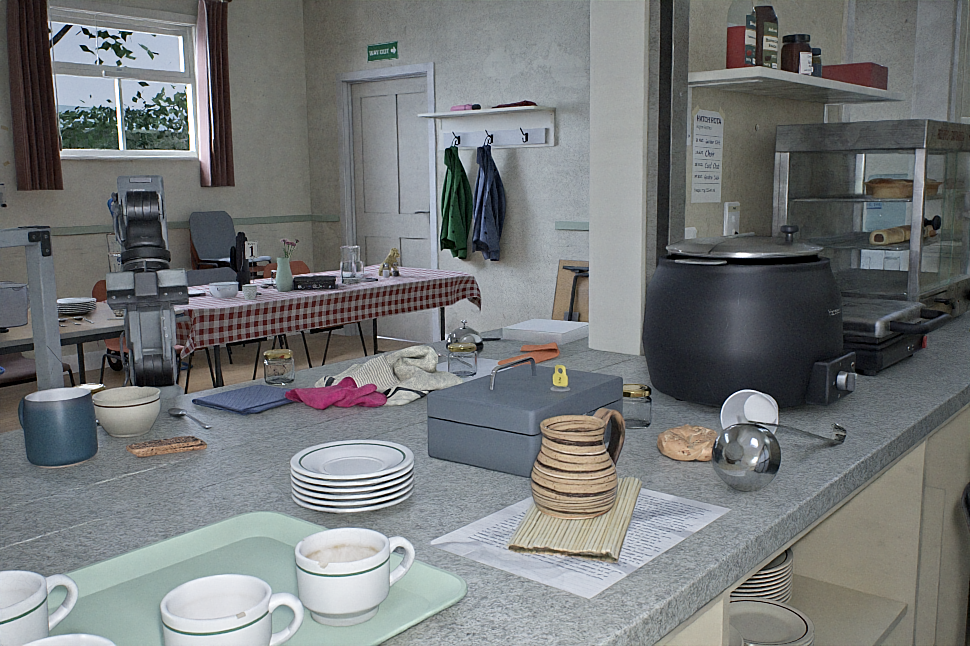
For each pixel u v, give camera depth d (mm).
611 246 2015
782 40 2223
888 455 1356
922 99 3710
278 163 7458
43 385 1635
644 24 1898
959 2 3605
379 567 806
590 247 2059
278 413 1555
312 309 4393
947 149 2191
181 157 6744
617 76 1952
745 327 1447
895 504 1704
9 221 5909
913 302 1954
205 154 6816
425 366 1694
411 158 7063
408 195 7133
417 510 1096
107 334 3682
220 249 6900
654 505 1100
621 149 1968
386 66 6981
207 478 1223
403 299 4855
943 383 1712
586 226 5989
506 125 6296
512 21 6181
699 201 2148
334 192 7538
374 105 7246
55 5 5990
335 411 1564
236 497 1149
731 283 1458
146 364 1807
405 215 7162
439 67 6644
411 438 1397
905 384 1708
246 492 1166
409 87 6964
